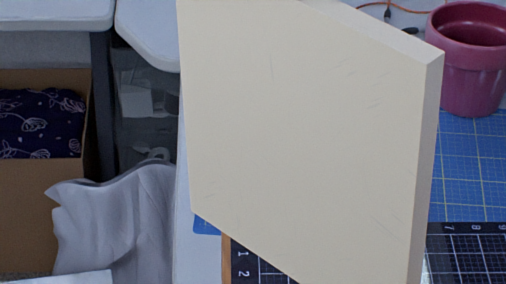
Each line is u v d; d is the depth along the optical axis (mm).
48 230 2337
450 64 1561
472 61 1544
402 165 726
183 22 821
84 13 1829
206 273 1379
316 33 724
